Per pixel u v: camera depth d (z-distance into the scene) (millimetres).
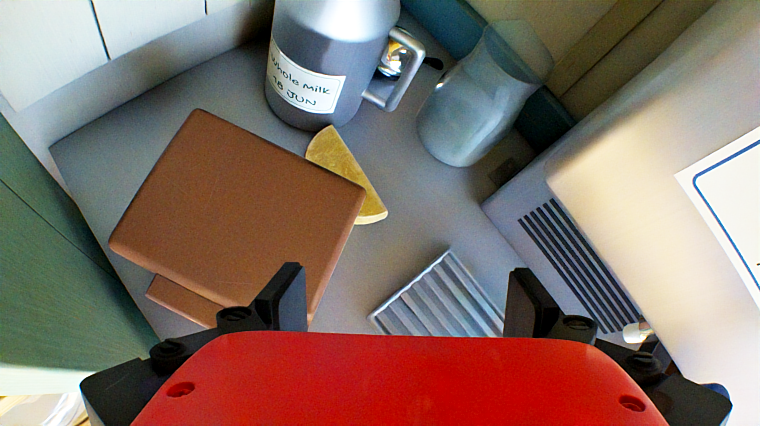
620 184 201
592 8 493
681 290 202
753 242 156
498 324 540
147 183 339
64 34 353
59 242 339
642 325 275
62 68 385
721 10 190
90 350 241
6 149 316
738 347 187
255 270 342
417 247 568
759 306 166
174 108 535
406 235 569
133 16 403
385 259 550
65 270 303
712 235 173
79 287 317
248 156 373
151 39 452
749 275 165
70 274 312
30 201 312
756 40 117
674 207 183
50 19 327
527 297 137
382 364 83
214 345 93
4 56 316
